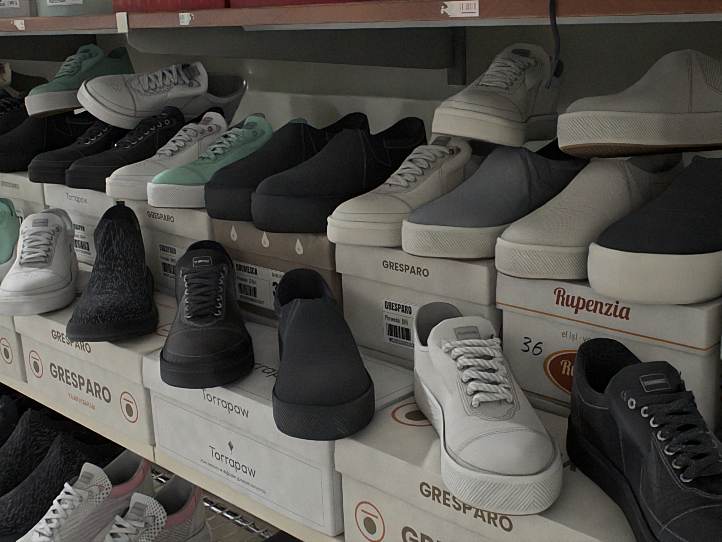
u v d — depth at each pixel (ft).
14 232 4.827
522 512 2.224
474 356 2.541
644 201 2.916
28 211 5.053
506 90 3.194
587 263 2.695
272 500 3.087
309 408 2.635
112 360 3.626
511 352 2.942
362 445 2.691
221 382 3.066
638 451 2.177
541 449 2.301
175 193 3.884
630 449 2.218
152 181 3.932
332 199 3.410
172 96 4.781
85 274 4.587
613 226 2.532
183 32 3.941
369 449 2.670
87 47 5.389
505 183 3.080
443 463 2.409
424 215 2.946
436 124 3.080
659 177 2.979
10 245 4.664
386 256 3.212
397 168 3.705
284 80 6.230
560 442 2.638
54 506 4.155
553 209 2.809
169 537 3.998
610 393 2.273
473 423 2.398
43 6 4.521
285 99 6.264
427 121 5.448
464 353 2.543
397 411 2.884
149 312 3.708
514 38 4.916
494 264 2.947
